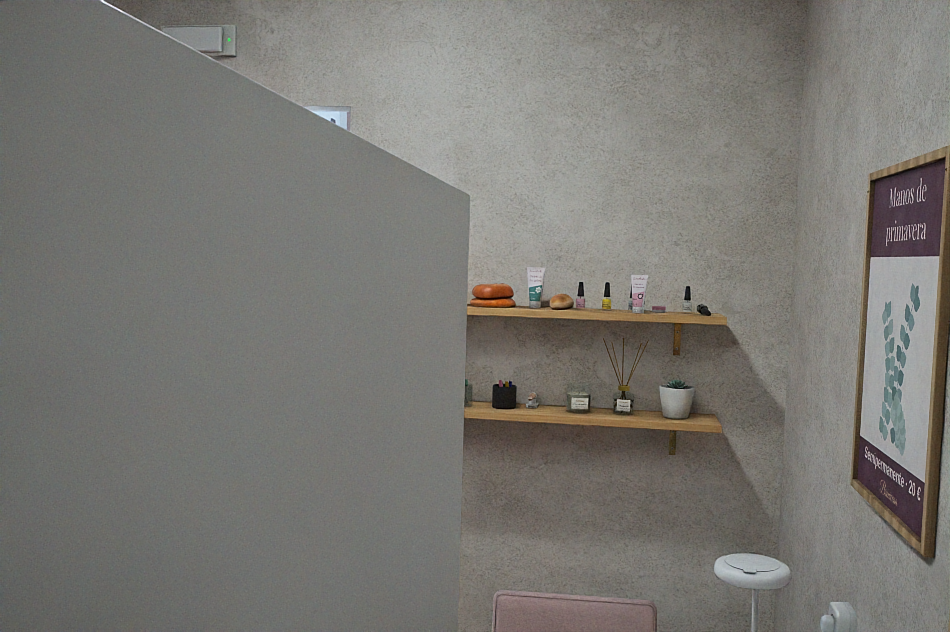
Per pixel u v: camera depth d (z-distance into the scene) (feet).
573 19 8.769
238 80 1.159
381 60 9.104
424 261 2.487
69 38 0.787
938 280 4.448
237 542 1.215
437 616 2.954
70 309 0.805
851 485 5.926
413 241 2.325
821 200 7.451
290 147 1.365
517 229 8.988
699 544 8.893
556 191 8.901
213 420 1.122
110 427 0.880
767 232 8.600
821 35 7.718
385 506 2.115
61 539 0.804
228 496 1.179
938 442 4.460
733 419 8.762
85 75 0.814
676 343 8.792
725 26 8.543
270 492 1.336
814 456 7.322
